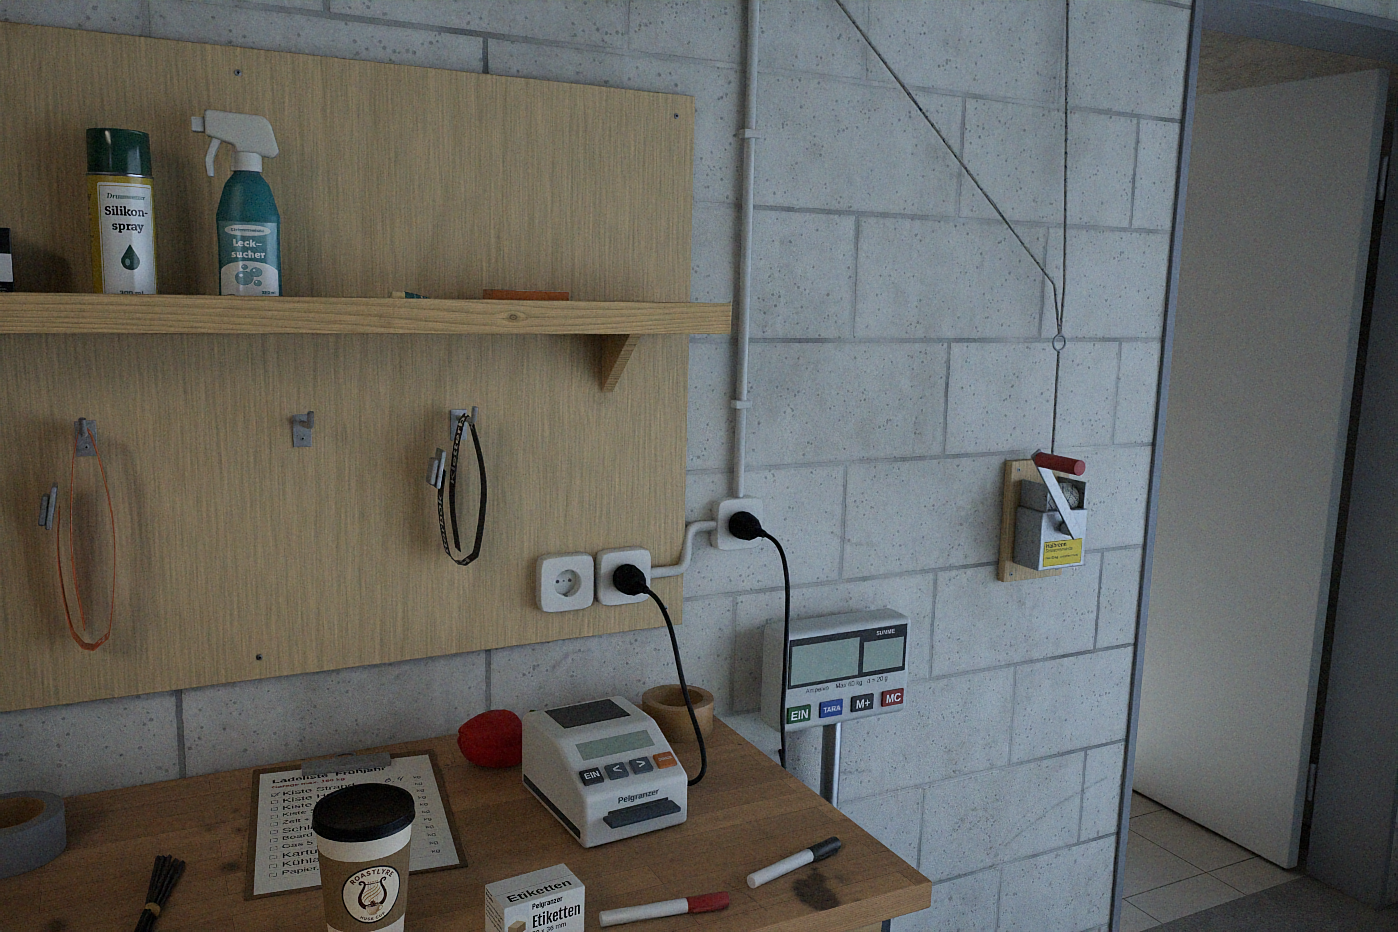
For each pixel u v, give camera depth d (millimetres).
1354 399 2877
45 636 1323
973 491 1969
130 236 1224
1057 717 2151
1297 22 2232
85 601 1336
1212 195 3023
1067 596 2114
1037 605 2081
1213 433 3056
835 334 1788
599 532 1630
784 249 1722
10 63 1223
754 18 1621
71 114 1256
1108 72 1965
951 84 1817
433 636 1539
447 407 1500
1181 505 3161
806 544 1824
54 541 1312
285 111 1355
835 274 1771
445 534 1477
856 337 1807
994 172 1884
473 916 1136
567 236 1540
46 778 1364
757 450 1754
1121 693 2223
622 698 1451
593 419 1599
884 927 1245
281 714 1481
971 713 2047
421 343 1471
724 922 1138
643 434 1638
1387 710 2715
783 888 1204
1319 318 2769
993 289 1921
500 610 1578
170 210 1315
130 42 1271
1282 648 2902
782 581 1813
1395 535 2678
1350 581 2783
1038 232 1947
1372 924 2700
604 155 1547
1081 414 2059
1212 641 3091
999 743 2091
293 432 1414
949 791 2051
